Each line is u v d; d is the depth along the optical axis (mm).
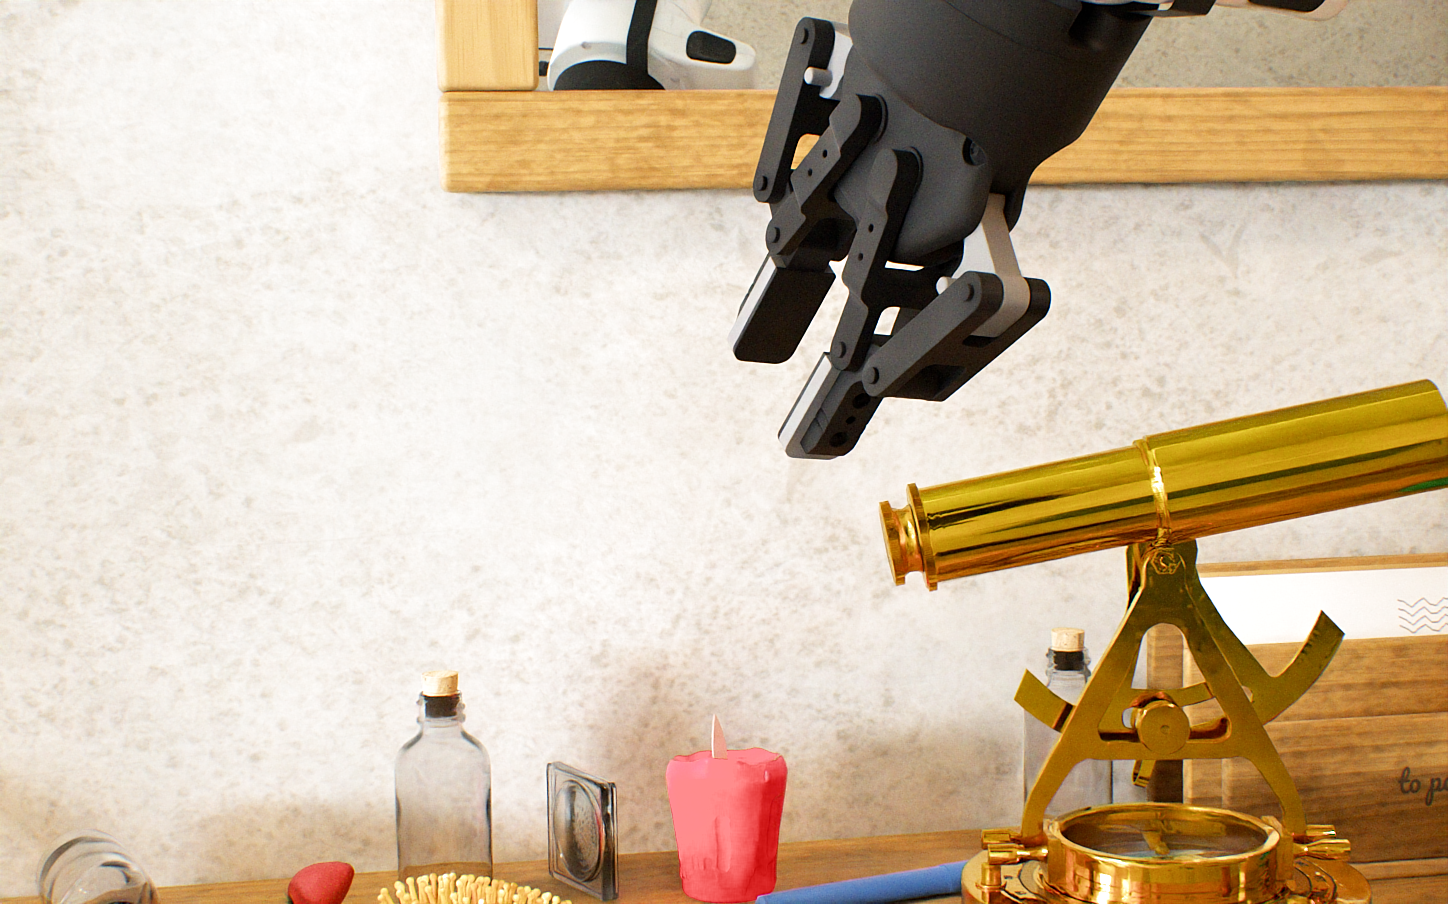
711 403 1021
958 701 1055
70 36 954
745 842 942
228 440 980
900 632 1047
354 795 1003
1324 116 1042
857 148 658
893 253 647
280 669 993
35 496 966
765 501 1029
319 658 995
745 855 943
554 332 1004
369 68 979
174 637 982
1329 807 958
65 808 979
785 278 700
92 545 972
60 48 953
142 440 973
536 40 970
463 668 1008
